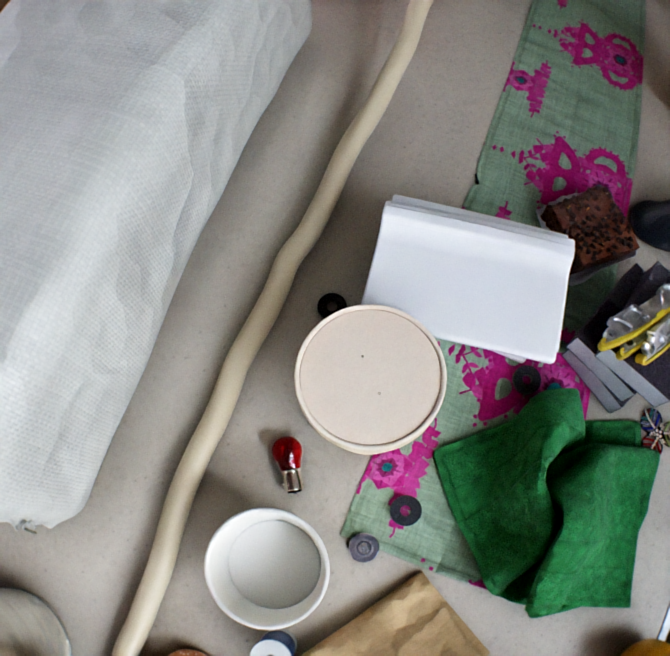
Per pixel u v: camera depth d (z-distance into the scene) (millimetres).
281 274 502
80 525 446
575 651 412
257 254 532
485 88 606
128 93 361
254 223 543
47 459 345
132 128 356
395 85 548
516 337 418
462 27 642
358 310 409
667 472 464
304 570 432
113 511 451
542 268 427
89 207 336
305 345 399
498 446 466
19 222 326
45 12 396
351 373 392
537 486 404
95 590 427
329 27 637
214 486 461
